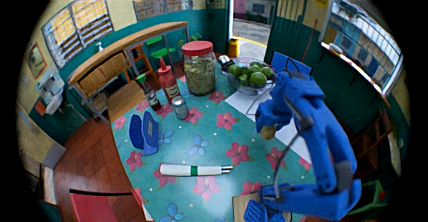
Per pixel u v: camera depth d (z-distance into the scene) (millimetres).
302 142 330
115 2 729
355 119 943
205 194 253
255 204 210
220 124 394
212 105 450
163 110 440
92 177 756
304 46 1221
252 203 214
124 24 1097
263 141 346
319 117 87
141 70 1850
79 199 135
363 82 635
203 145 345
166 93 412
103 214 186
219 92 499
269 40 1554
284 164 290
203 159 317
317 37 967
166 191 253
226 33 2169
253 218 187
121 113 795
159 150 333
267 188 165
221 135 366
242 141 350
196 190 260
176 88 416
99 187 707
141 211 662
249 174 283
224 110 433
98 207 192
